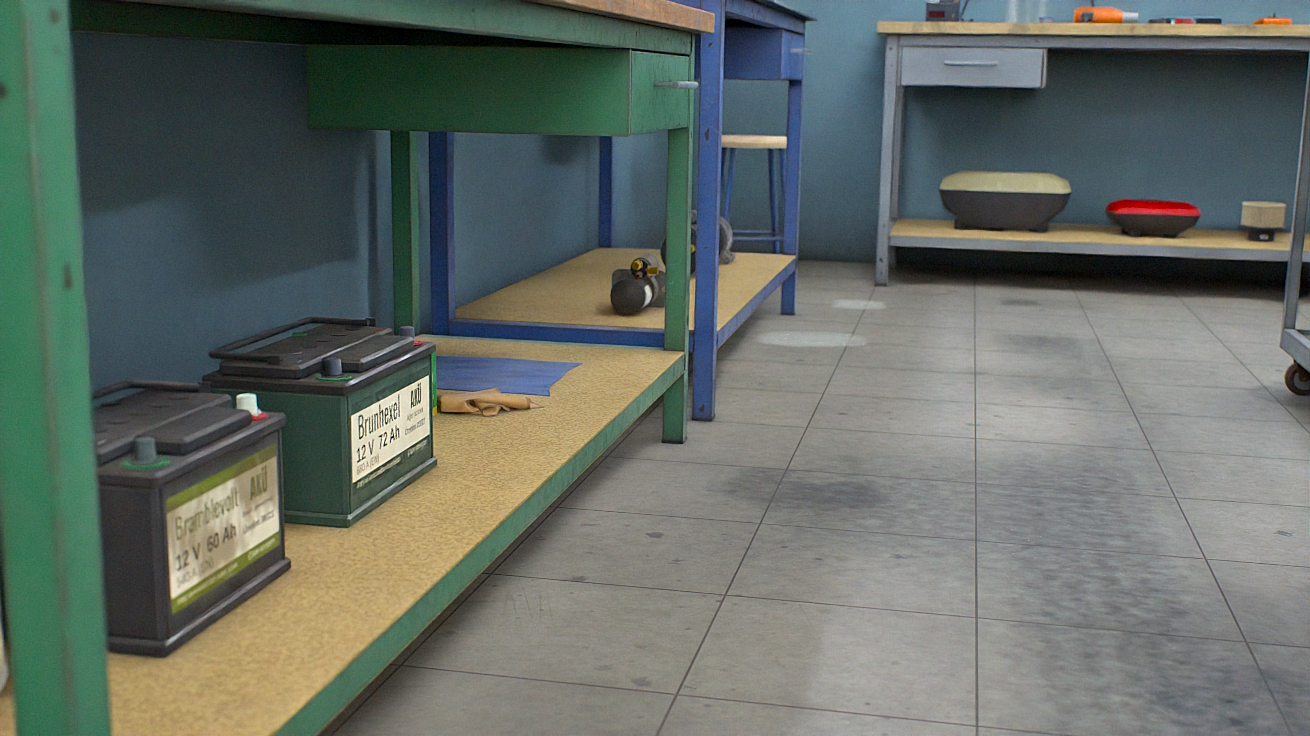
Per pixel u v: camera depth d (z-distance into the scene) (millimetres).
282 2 1061
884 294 4733
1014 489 2466
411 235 2774
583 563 2053
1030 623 1851
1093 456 2697
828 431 2856
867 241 5542
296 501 1621
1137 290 4928
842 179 5518
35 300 807
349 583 1438
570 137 4131
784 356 3631
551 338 2963
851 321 4184
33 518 834
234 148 2247
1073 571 2053
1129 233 4935
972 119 5376
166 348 2087
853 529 2231
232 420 1350
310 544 1555
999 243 4815
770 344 3794
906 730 1539
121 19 1793
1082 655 1750
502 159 3540
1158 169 5270
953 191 5030
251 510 1389
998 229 5054
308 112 2263
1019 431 2883
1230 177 5223
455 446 1978
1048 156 5343
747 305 3325
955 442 2785
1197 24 4533
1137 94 5237
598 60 2150
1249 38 4536
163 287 2070
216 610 1328
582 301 3290
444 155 2938
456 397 2173
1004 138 5364
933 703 1608
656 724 1543
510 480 1816
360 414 1631
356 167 2699
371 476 1672
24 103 786
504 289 3456
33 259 803
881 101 5433
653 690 1629
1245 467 2637
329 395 1590
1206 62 5168
